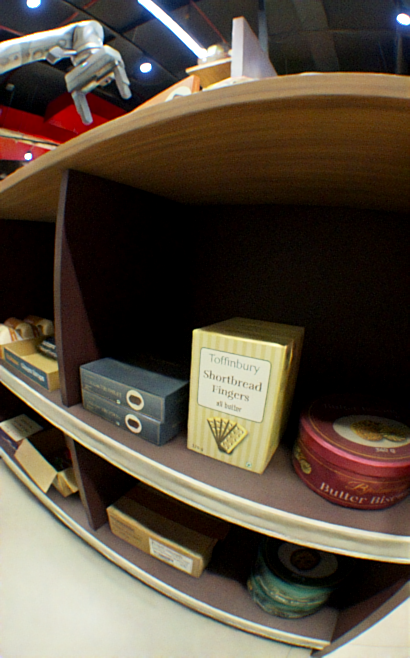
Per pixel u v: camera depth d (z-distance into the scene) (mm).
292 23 1744
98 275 455
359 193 385
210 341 322
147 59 1713
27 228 813
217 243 636
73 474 591
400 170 256
